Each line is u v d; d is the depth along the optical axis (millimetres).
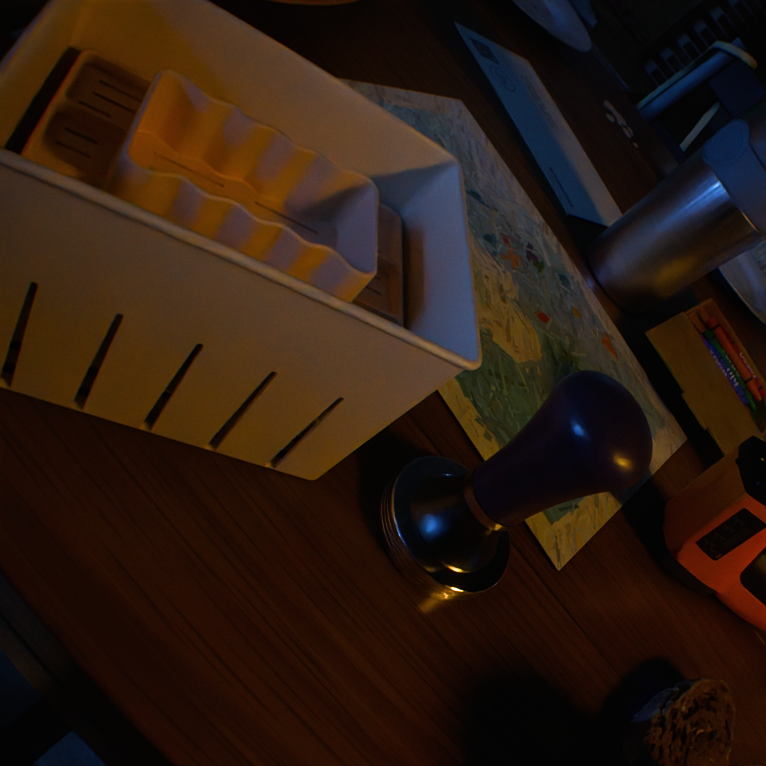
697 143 5293
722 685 340
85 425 177
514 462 223
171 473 193
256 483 215
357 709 210
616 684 312
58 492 164
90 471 173
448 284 205
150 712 162
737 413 532
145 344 156
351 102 197
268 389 181
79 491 169
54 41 132
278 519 216
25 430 162
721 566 375
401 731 218
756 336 757
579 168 557
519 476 222
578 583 321
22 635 163
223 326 156
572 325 422
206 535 194
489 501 234
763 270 1082
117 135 155
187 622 180
